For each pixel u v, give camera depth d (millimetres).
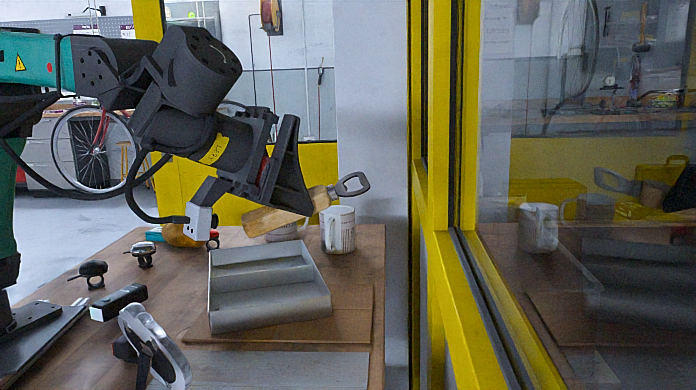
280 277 959
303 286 953
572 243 3445
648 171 3263
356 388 653
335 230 1125
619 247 3339
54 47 507
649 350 2140
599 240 3484
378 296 920
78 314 841
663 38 3367
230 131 509
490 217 1621
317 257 1125
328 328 802
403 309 1694
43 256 3570
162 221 509
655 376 1962
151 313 886
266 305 805
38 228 4262
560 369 1047
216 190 525
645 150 3569
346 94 1535
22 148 660
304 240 1243
